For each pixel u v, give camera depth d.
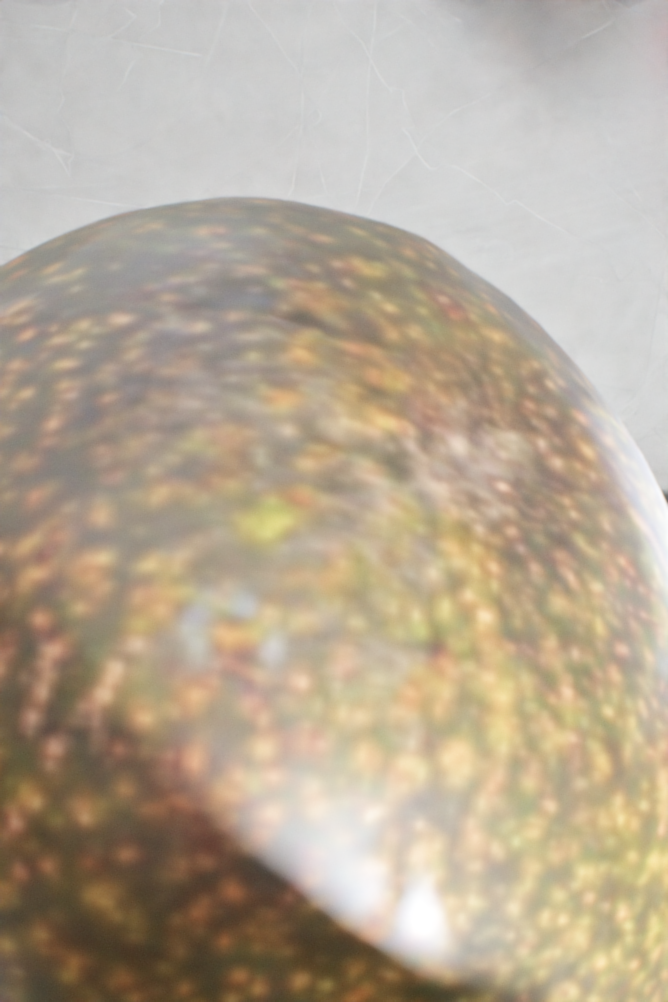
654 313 0.329
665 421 0.337
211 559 0.122
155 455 0.126
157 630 0.121
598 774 0.131
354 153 0.325
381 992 0.126
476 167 0.323
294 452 0.126
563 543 0.135
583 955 0.132
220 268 0.137
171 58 0.322
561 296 0.330
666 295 0.328
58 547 0.124
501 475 0.135
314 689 0.121
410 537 0.126
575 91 0.315
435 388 0.135
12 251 0.341
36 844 0.122
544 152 0.320
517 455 0.137
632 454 0.149
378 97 0.320
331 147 0.325
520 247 0.328
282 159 0.327
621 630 0.136
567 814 0.129
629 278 0.327
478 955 0.127
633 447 0.150
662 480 0.342
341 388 0.130
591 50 0.312
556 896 0.129
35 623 0.123
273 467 0.126
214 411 0.128
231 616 0.121
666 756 0.136
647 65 0.312
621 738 0.133
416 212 0.328
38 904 0.122
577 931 0.131
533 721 0.128
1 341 0.137
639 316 0.330
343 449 0.128
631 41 0.310
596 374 0.336
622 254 0.326
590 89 0.315
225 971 0.123
